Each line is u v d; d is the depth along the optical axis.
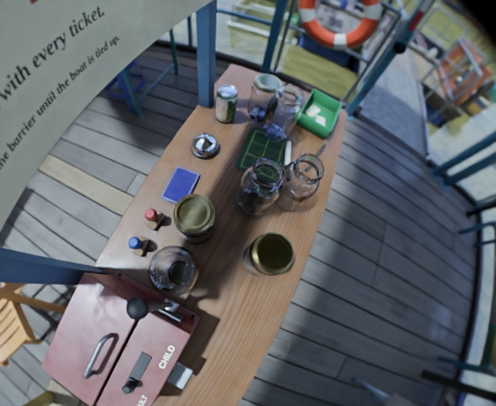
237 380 0.463
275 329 0.495
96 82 0.221
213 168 0.606
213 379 0.464
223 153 0.619
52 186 1.524
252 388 1.162
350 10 2.452
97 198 1.490
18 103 0.147
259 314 0.505
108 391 0.326
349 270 1.351
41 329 1.240
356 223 1.438
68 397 0.488
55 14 0.123
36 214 1.463
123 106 1.723
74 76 0.188
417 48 2.283
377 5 0.759
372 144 1.635
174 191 0.573
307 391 1.144
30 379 1.134
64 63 0.167
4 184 0.173
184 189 0.574
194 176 0.584
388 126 1.705
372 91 1.841
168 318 0.390
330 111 0.669
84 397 0.310
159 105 1.715
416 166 1.590
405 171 1.570
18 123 0.158
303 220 0.566
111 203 1.479
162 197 0.572
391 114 1.757
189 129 0.642
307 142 0.633
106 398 0.322
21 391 1.103
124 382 0.332
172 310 0.413
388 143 1.647
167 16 0.250
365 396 1.104
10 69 0.121
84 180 1.531
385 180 1.539
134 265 0.537
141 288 0.514
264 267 0.395
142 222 0.566
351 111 1.631
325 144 0.622
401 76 1.990
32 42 0.123
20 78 0.134
